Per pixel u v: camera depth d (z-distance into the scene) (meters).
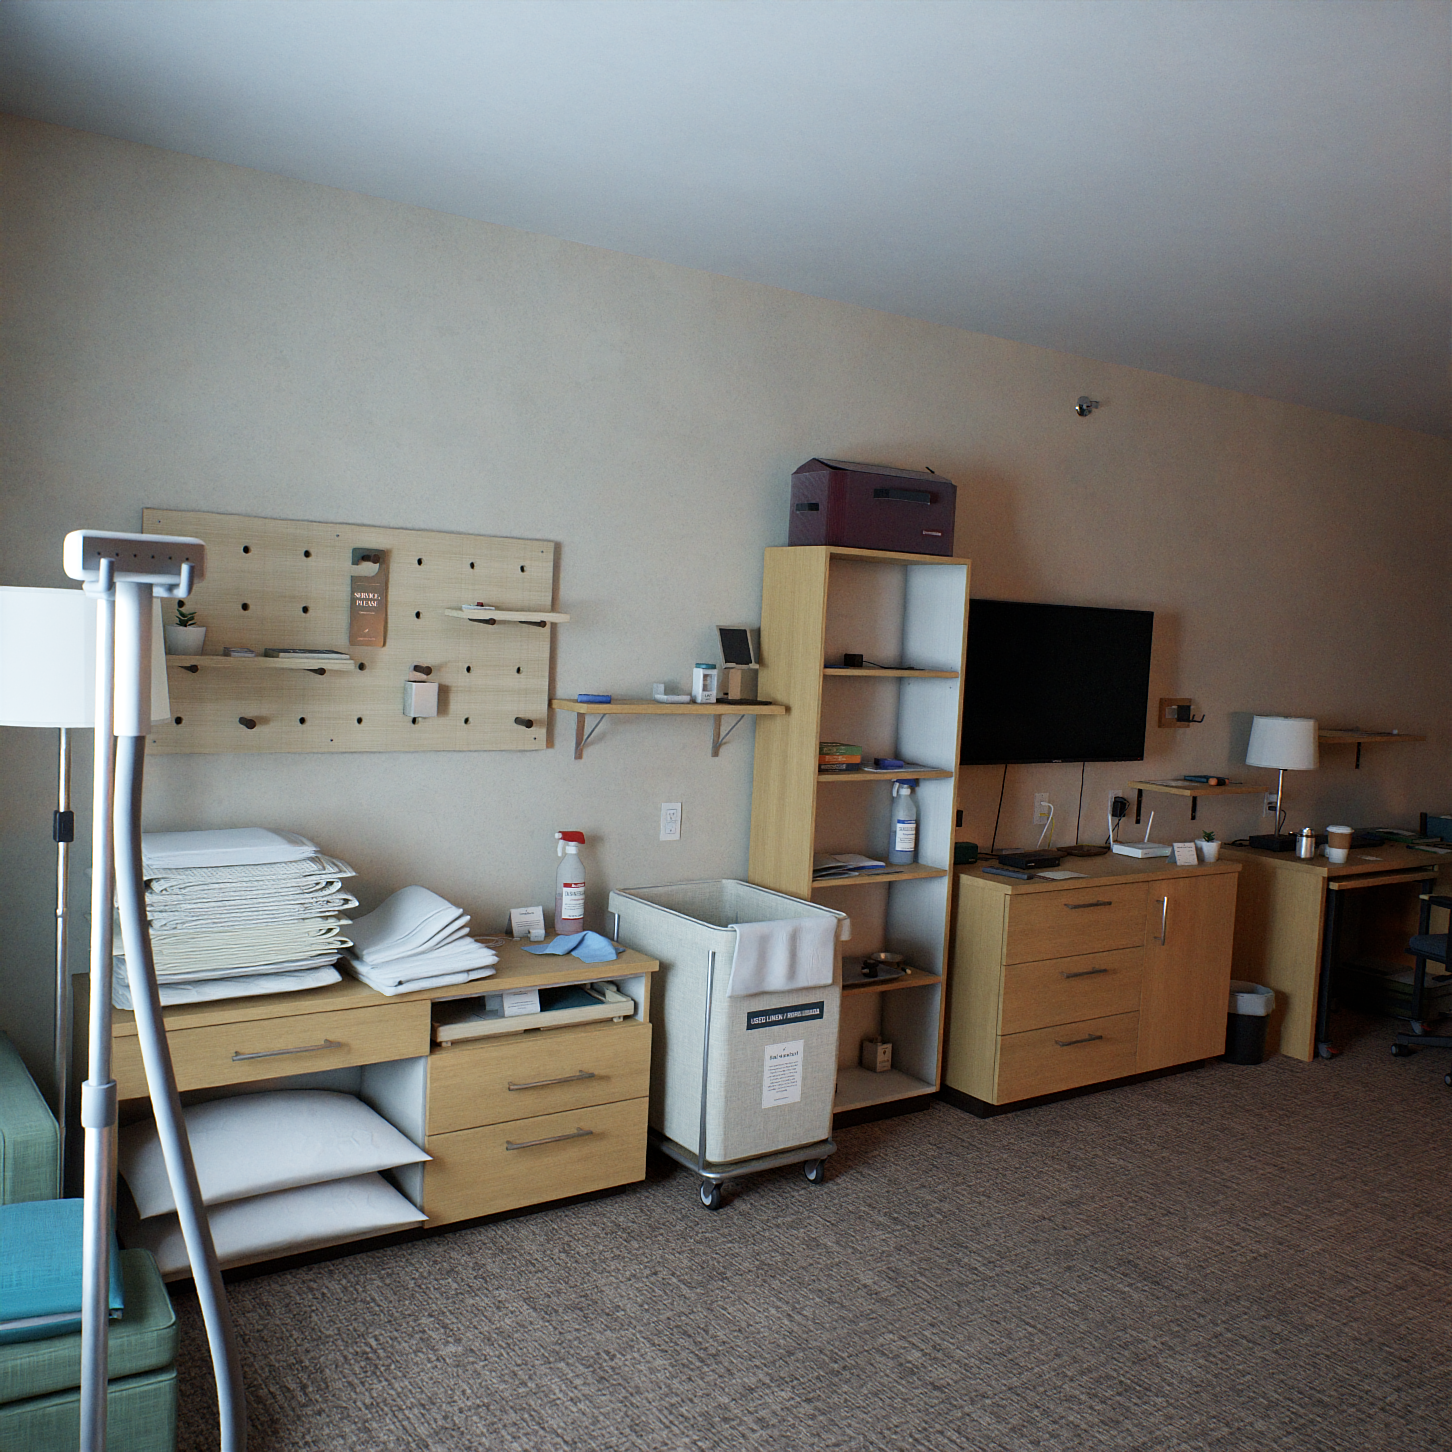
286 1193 3.173
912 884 4.618
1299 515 5.954
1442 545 6.640
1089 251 3.723
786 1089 3.742
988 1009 4.447
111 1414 2.204
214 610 3.363
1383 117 2.698
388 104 2.892
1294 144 2.865
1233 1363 3.036
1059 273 3.961
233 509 3.407
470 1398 2.755
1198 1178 4.083
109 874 1.477
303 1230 3.115
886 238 3.695
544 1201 3.550
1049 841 5.173
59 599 2.526
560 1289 3.219
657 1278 3.296
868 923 4.675
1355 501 6.188
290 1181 3.087
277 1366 2.836
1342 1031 5.753
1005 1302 3.263
